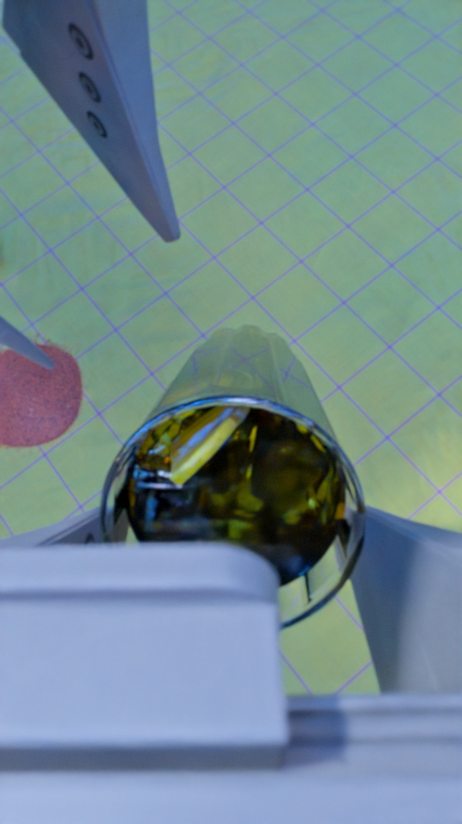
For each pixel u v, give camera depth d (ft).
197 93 1.748
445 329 1.408
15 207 1.672
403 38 1.739
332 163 1.610
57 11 0.405
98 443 1.400
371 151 1.610
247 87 1.736
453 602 0.273
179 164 1.663
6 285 1.583
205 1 1.880
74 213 1.642
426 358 1.388
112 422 1.415
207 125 1.702
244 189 1.610
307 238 1.535
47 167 1.710
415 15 1.766
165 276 1.541
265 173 1.621
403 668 0.352
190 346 1.463
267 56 1.770
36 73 0.528
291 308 1.470
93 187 1.667
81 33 0.401
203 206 1.605
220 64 1.779
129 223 1.611
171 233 0.587
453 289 1.442
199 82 1.763
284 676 1.187
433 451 1.311
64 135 1.746
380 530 0.385
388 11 1.783
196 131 1.698
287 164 1.624
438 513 1.265
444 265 1.467
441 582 0.286
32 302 1.556
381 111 1.654
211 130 1.694
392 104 1.658
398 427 1.338
